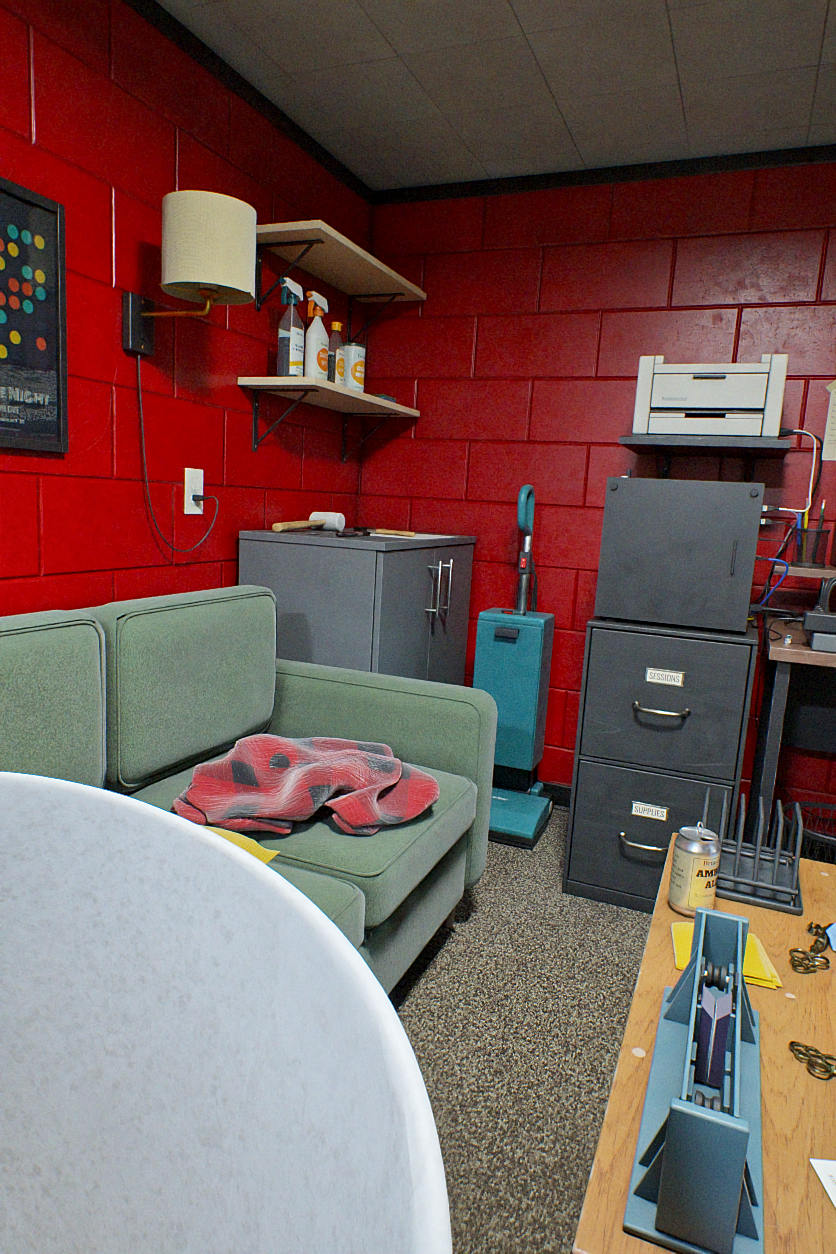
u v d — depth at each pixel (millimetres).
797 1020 953
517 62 1864
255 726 1814
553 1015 1600
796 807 1307
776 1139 768
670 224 2365
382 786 1436
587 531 2577
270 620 1828
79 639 1309
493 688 2458
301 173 2304
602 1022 1587
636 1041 899
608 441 2515
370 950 1325
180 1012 375
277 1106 316
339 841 1346
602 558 1991
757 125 2096
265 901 349
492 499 2686
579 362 2518
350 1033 284
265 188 2154
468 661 2796
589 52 1807
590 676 2004
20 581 1568
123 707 1439
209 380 2030
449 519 2755
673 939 1111
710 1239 637
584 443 2544
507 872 2211
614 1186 704
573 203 2462
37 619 1254
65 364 1583
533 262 2532
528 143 2278
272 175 2176
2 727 1181
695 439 2046
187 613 1561
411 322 2715
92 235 1633
